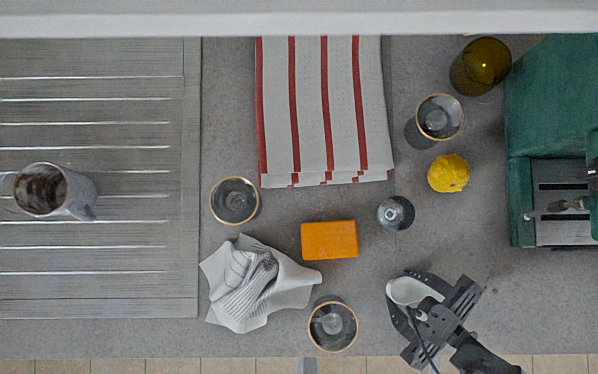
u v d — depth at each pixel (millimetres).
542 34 761
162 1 166
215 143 748
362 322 720
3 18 167
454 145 745
